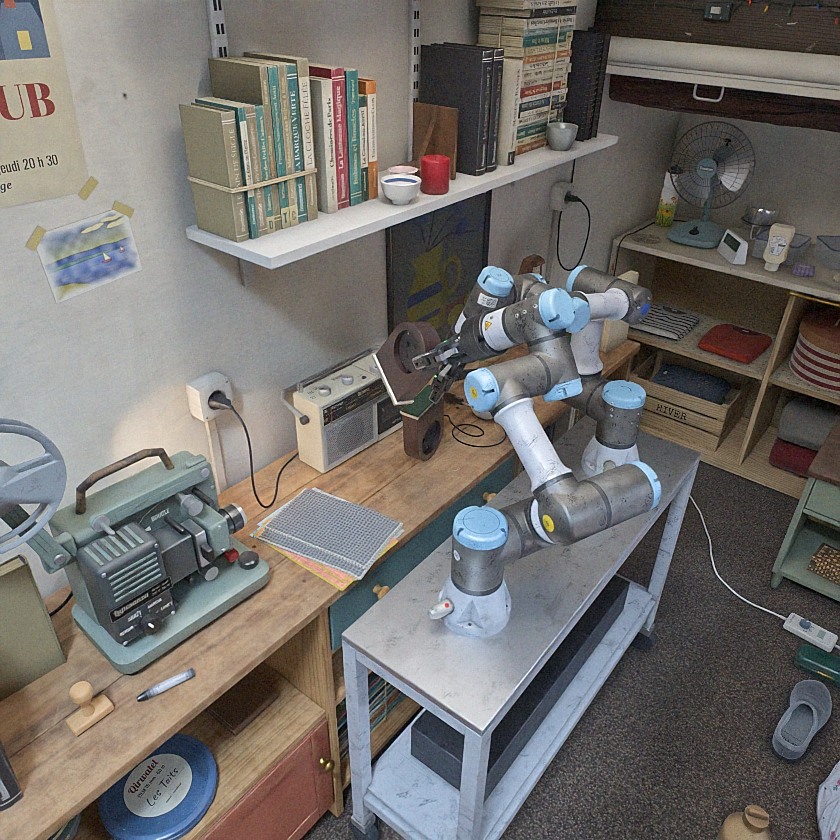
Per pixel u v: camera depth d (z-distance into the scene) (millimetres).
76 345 1123
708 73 1810
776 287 2722
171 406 1311
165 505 1112
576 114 1757
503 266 2068
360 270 1586
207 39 1112
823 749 1800
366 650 1197
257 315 1396
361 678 1277
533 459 995
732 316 2874
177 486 1089
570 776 1728
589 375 1565
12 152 953
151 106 1080
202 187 1123
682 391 2836
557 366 1065
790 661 2023
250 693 1430
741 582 2275
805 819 1653
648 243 2553
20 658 1054
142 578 1037
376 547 1329
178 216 1183
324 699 1404
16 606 1016
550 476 976
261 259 1091
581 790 1700
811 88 1681
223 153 1056
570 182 2204
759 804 1680
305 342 1530
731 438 2883
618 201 2533
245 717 1386
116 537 1036
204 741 1362
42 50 937
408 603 1285
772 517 2542
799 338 2514
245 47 1168
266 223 1153
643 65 1899
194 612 1148
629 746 1797
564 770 1741
